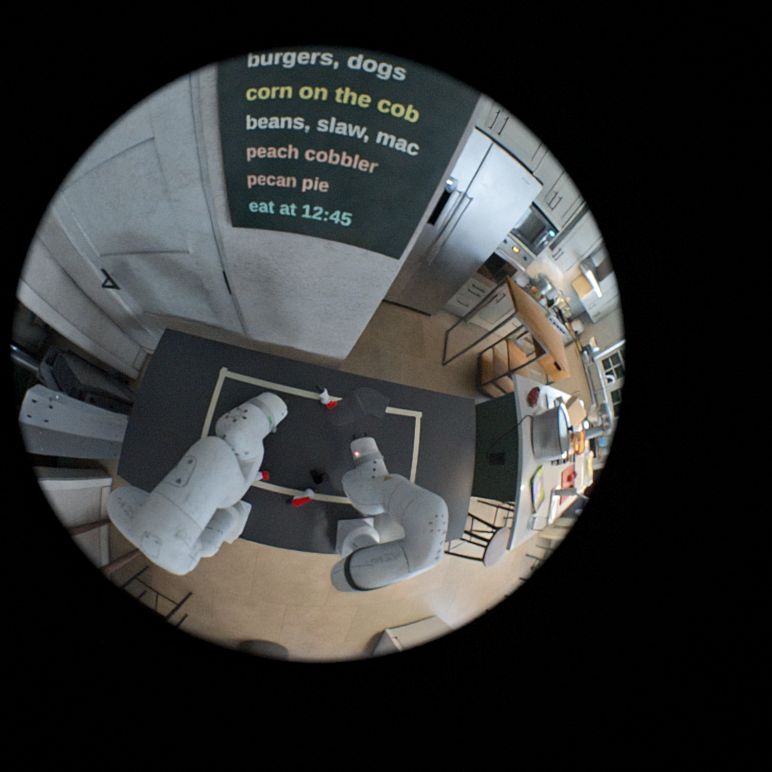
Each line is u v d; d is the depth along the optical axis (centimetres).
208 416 61.2
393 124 12.4
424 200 21.3
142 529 9.0
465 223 93.6
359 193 23.3
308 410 67.5
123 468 44.4
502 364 158.9
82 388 47.6
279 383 70.2
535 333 86.3
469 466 63.1
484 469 73.5
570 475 41.4
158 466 49.3
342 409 68.9
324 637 48.6
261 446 33.7
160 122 10.8
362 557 19.0
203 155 18.8
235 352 72.8
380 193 22.5
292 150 18.2
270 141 16.8
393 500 27.1
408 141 14.0
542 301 132.2
